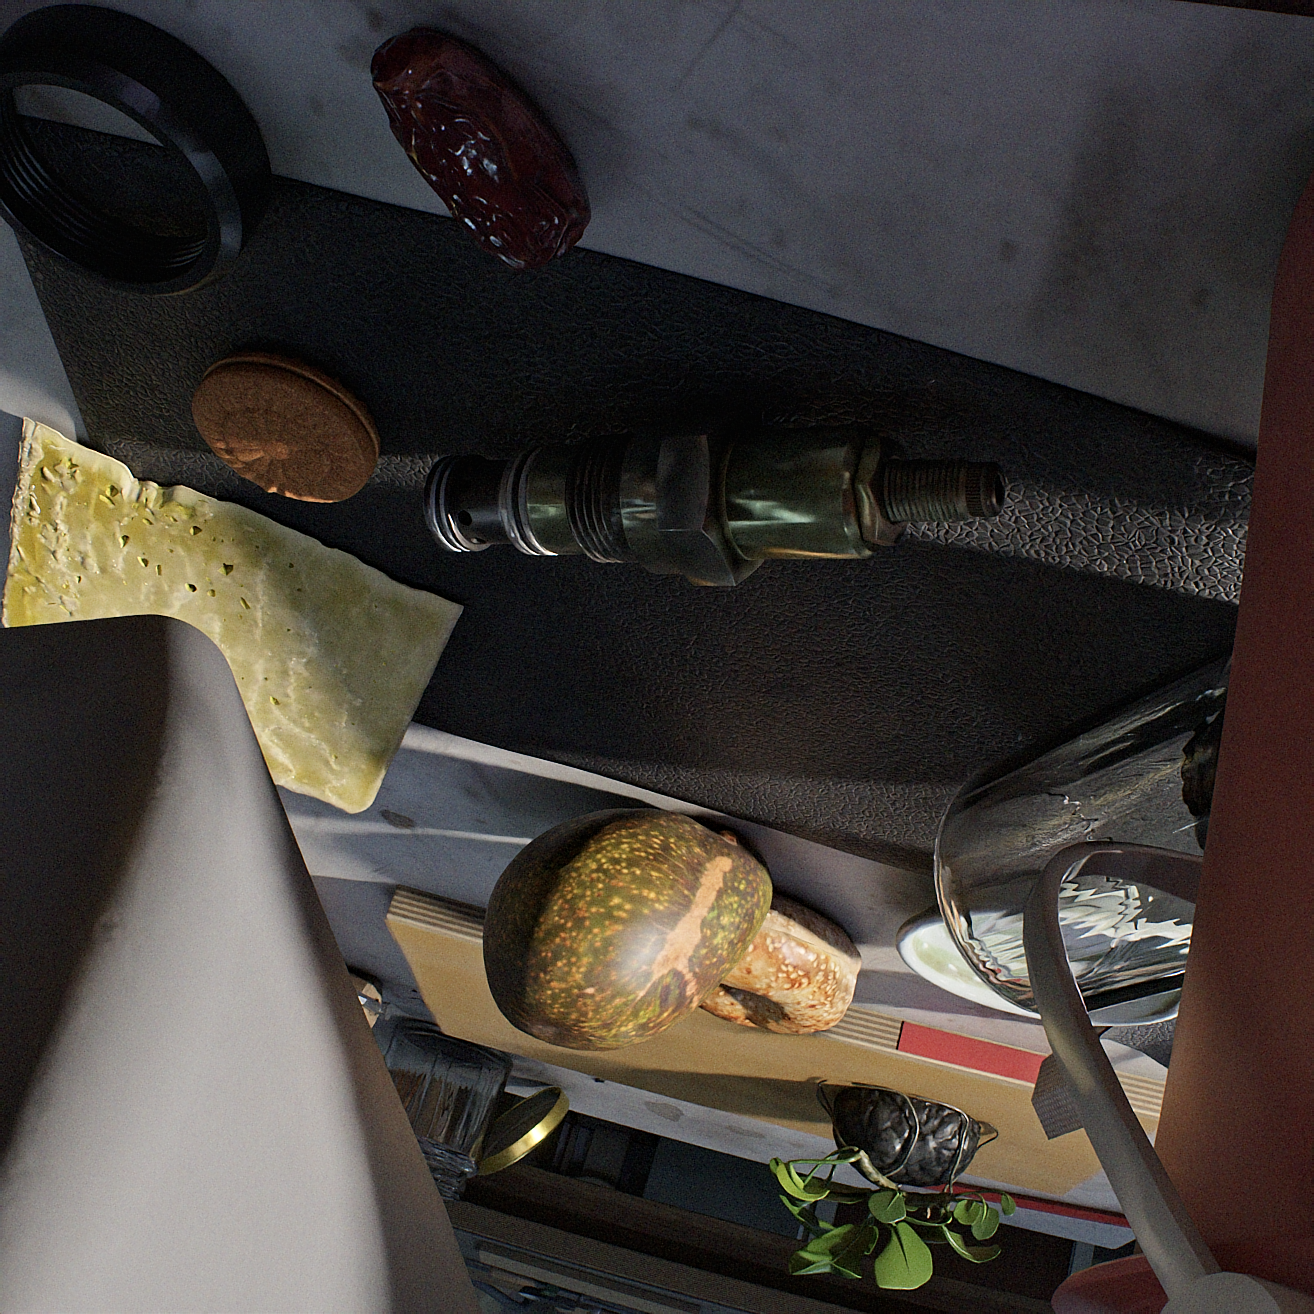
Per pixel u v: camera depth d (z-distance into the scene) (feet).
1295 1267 0.358
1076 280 0.834
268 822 0.245
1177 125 0.724
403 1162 0.288
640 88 0.801
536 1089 3.079
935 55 0.731
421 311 1.014
